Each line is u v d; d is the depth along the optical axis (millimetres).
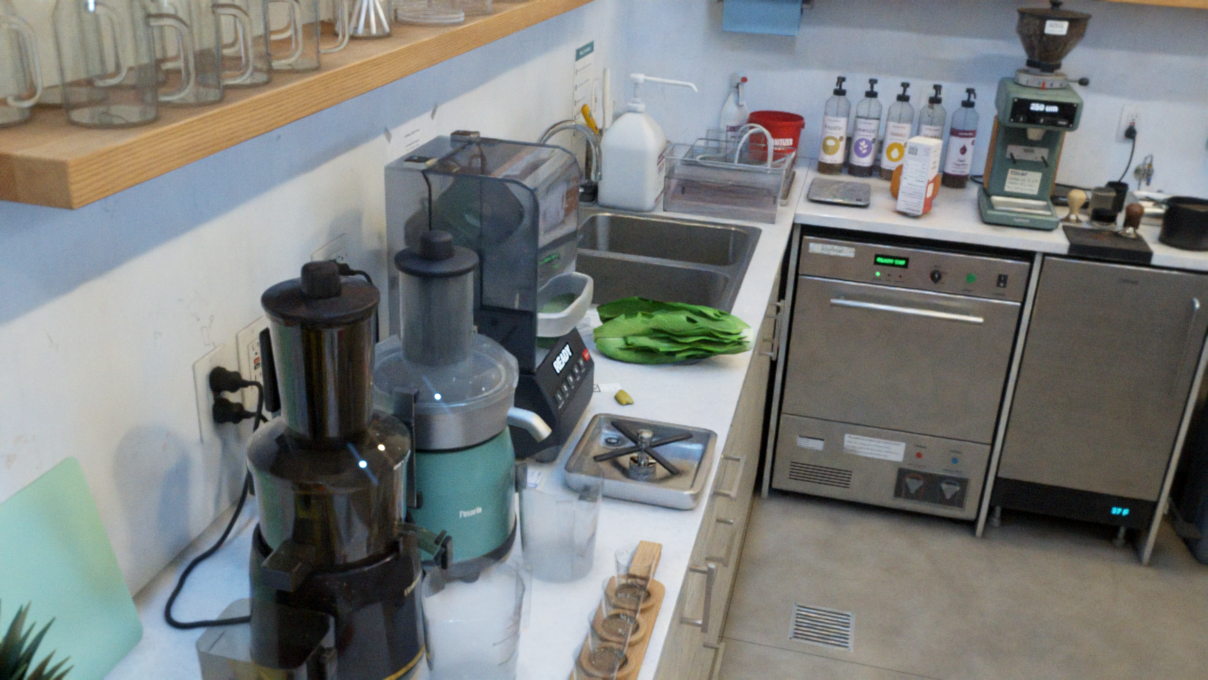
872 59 3358
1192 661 2729
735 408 1861
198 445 1406
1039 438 3038
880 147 3365
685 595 1669
